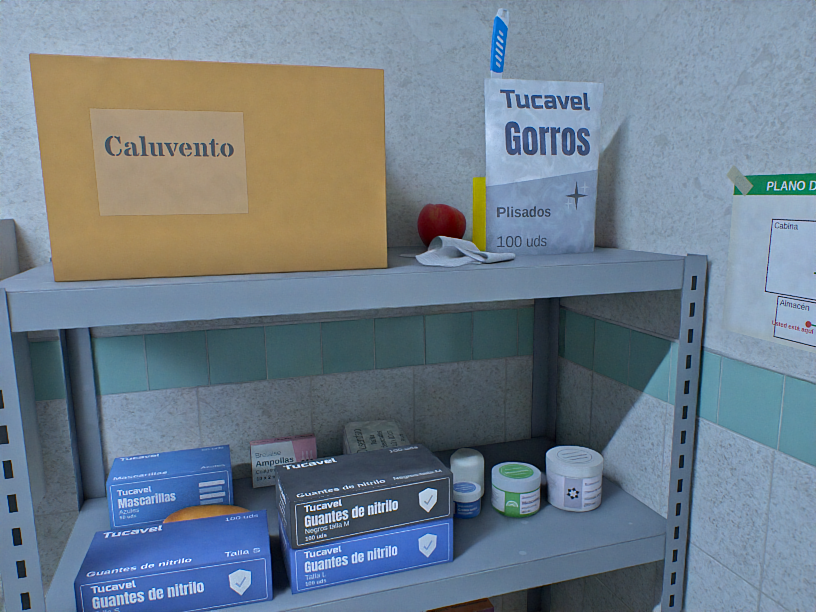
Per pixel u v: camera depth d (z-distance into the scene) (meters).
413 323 1.231
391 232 1.187
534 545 0.923
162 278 0.723
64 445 1.075
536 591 1.412
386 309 1.210
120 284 0.674
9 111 0.971
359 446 1.054
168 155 0.706
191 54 1.034
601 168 1.129
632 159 1.046
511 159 0.941
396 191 1.177
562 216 0.969
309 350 1.177
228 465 1.022
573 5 1.178
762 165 0.805
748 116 0.820
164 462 1.036
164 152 0.705
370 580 0.843
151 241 0.717
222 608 0.787
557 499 1.029
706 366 0.918
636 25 1.015
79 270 0.702
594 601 1.242
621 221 1.084
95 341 1.062
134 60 0.682
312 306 0.728
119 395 1.088
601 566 0.923
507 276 0.798
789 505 0.799
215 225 0.733
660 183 0.986
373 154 0.768
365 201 0.775
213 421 1.145
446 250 0.859
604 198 1.126
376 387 1.230
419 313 1.231
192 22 1.027
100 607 0.748
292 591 0.813
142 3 1.001
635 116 1.032
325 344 1.184
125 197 0.702
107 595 0.748
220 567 0.777
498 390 1.313
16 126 0.977
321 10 1.084
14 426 0.652
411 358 1.242
